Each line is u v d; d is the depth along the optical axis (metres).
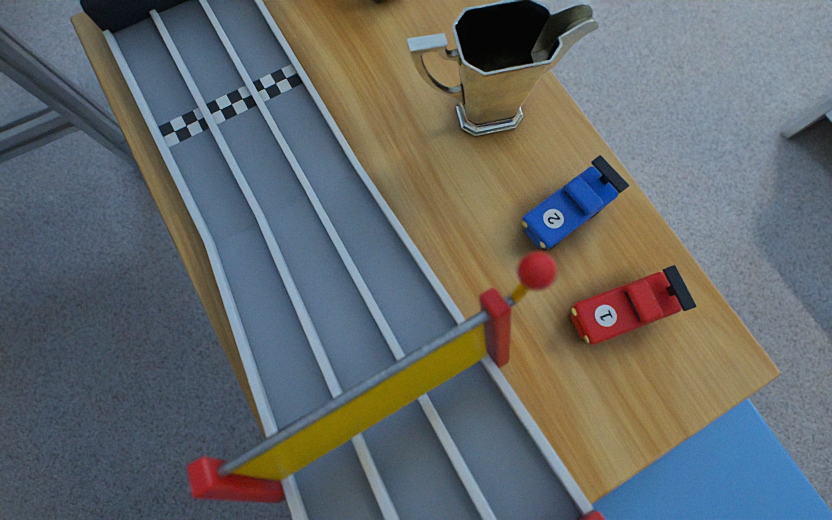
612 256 0.362
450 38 0.414
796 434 0.859
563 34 0.304
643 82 1.056
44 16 1.091
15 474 0.832
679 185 0.989
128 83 0.382
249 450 0.197
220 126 0.380
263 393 0.278
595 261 0.361
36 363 0.883
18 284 0.923
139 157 0.381
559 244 0.364
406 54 0.409
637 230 0.368
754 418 0.417
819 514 0.397
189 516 0.816
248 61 0.397
